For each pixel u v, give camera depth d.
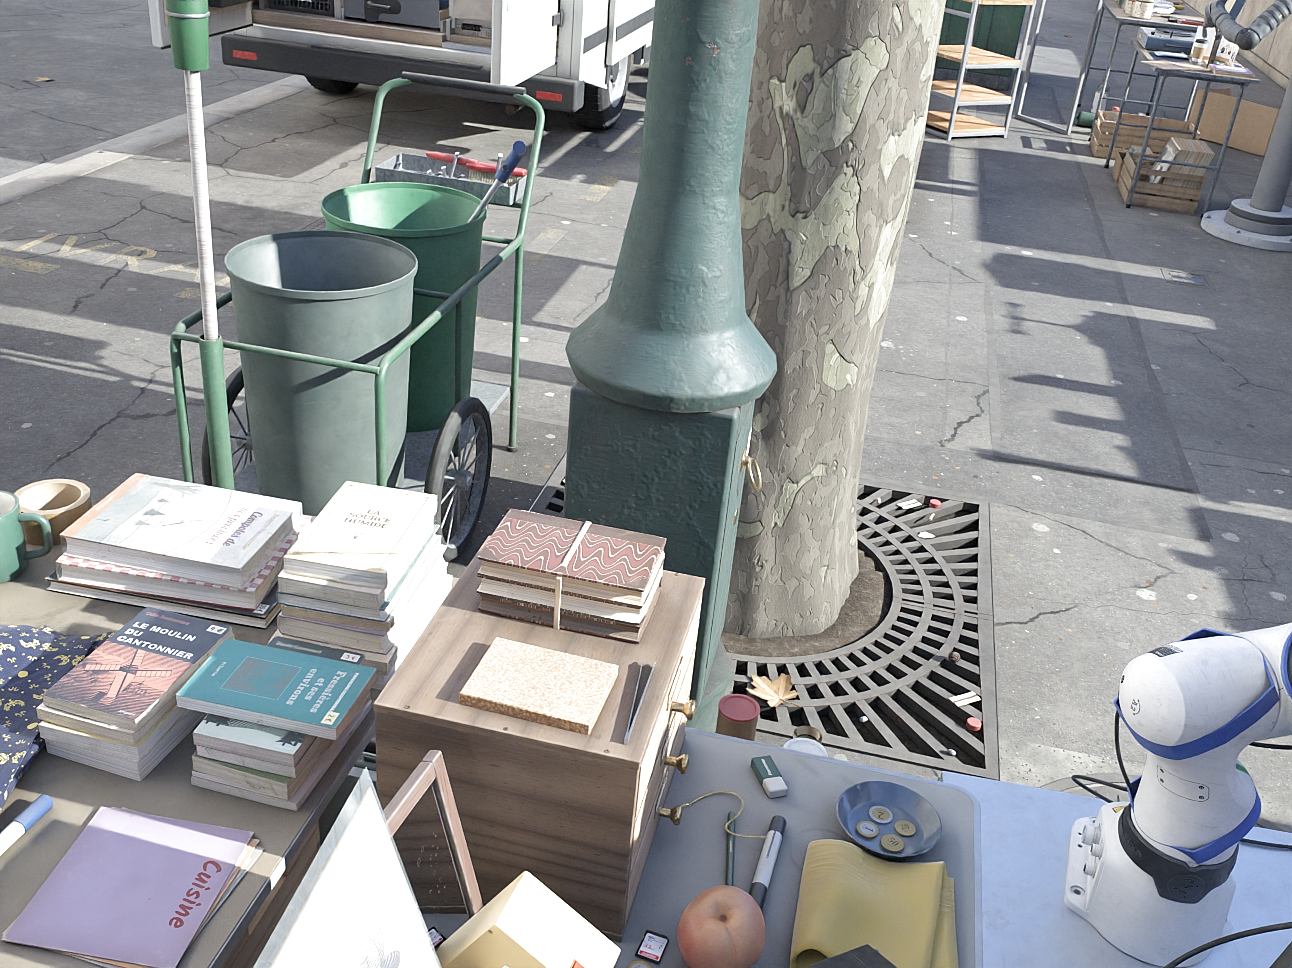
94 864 1.165
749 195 2.487
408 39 6.240
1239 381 4.482
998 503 3.498
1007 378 4.321
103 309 4.182
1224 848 1.306
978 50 7.821
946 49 7.747
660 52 1.700
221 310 4.262
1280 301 5.352
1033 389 4.253
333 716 1.253
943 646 2.850
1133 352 4.651
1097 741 2.599
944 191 6.527
